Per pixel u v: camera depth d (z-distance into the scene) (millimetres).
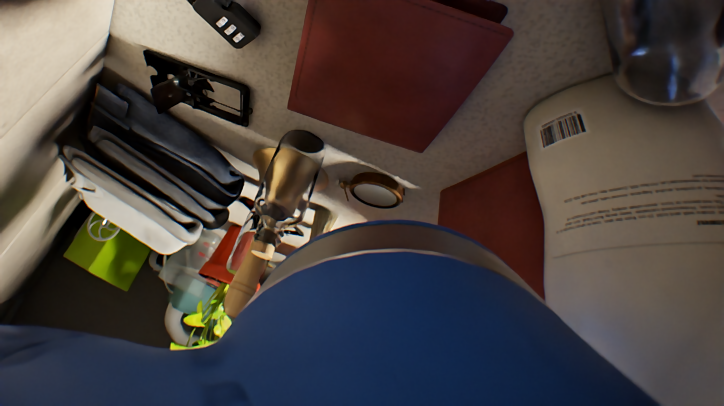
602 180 126
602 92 150
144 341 984
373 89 192
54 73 220
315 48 187
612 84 148
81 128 382
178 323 607
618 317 93
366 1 157
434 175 264
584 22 144
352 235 71
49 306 909
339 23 170
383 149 262
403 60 172
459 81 168
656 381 79
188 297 616
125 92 315
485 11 153
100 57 297
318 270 55
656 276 92
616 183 121
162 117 325
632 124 130
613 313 95
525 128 185
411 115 196
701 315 79
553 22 150
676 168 109
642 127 126
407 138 211
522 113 193
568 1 141
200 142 333
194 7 210
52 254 896
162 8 238
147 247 789
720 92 138
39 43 177
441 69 167
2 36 140
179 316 614
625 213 112
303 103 222
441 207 262
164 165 363
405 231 69
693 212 97
